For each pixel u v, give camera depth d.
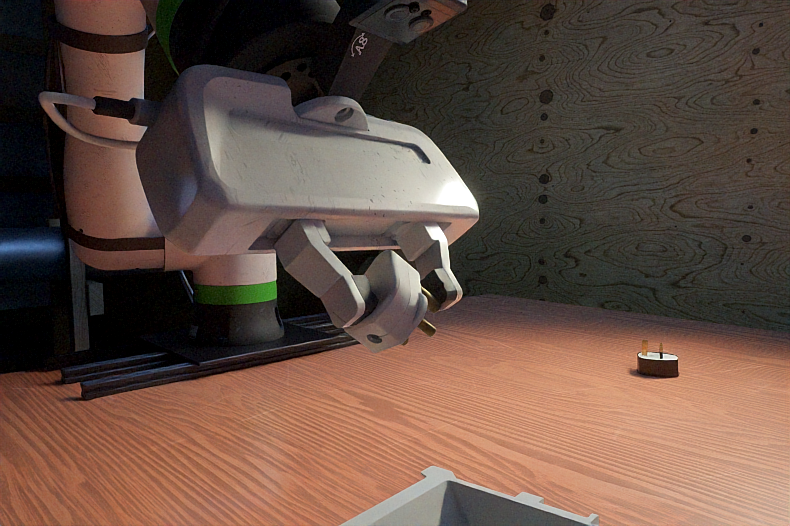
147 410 0.746
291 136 0.292
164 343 0.991
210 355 0.909
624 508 0.497
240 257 0.967
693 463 0.581
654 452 0.607
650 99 1.632
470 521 0.413
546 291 1.915
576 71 1.785
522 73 1.923
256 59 0.308
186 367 0.875
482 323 1.265
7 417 0.726
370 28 0.291
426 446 0.628
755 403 0.751
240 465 0.586
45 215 5.600
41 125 5.553
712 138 1.525
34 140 5.512
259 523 0.479
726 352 1.004
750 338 1.104
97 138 0.287
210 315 0.976
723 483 0.539
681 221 1.595
